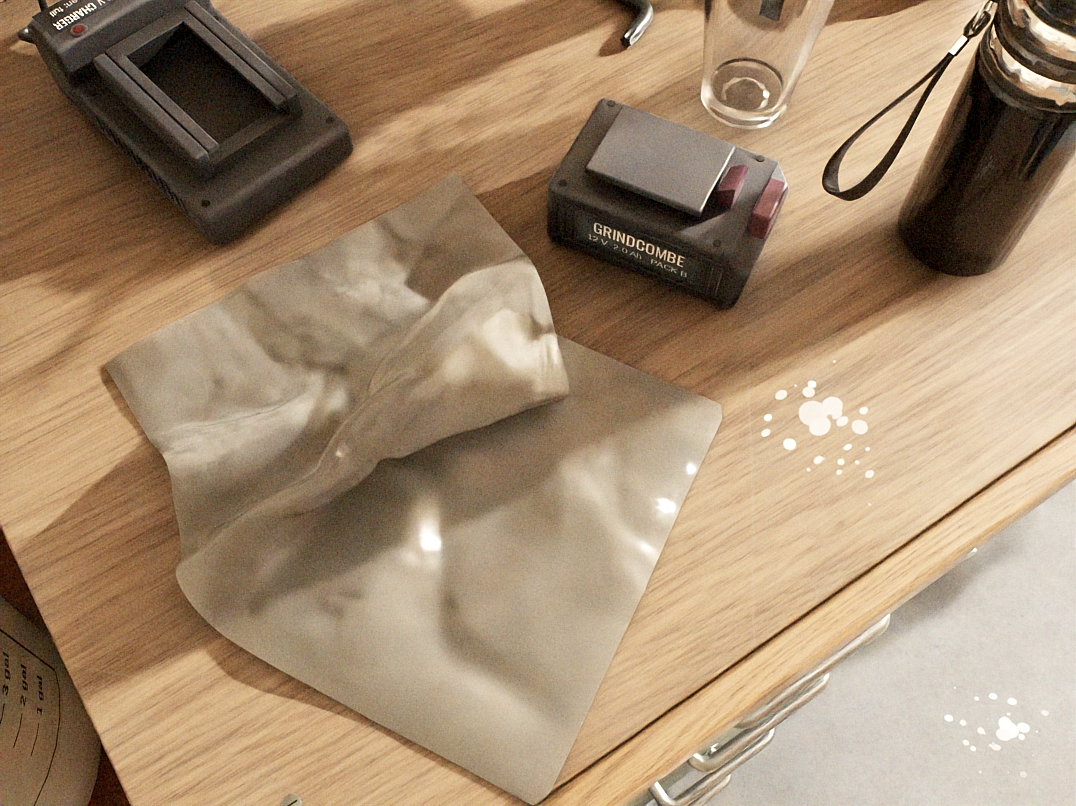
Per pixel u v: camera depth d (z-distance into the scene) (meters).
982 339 0.589
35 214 0.625
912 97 0.670
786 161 0.646
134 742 0.489
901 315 0.596
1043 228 0.624
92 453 0.555
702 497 0.546
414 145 0.650
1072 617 1.441
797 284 0.605
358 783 0.482
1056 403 0.571
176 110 0.597
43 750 0.817
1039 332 0.592
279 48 0.686
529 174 0.641
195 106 0.624
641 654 0.509
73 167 0.641
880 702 1.388
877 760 1.355
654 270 0.596
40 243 0.616
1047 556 1.480
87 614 0.517
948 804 1.331
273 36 0.691
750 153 0.587
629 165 0.569
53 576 0.525
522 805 0.478
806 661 0.509
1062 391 0.575
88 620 0.515
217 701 0.498
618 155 0.572
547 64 0.681
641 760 0.488
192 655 0.508
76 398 0.570
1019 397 0.573
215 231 0.598
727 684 0.504
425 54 0.685
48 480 0.548
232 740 0.490
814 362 0.582
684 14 0.702
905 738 1.368
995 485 0.551
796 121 0.660
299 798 0.478
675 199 0.559
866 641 0.600
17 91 0.669
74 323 0.591
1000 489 0.550
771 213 0.556
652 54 0.685
